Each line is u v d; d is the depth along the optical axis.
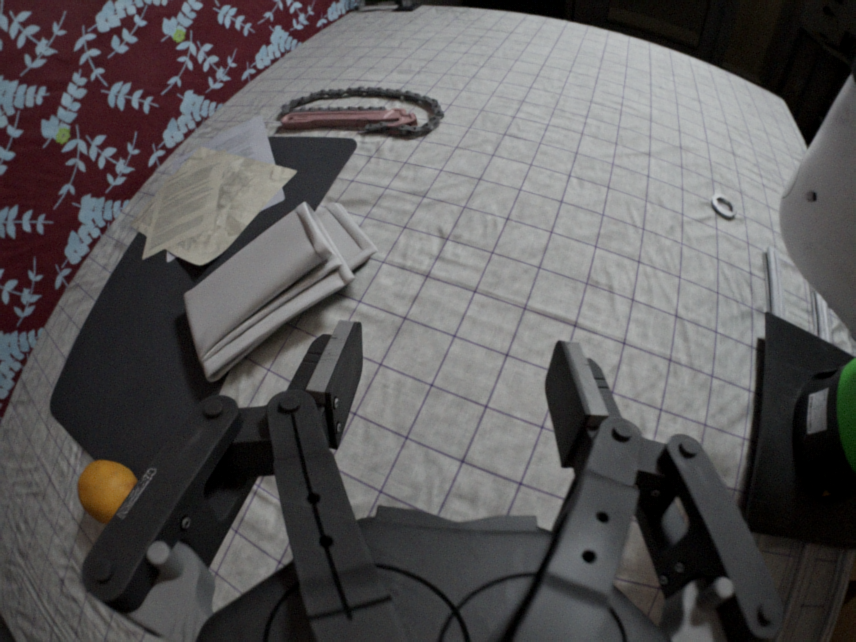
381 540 0.061
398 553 0.059
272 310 0.394
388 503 0.325
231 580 0.292
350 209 0.500
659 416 0.332
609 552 0.053
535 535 0.063
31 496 0.330
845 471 0.193
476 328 0.400
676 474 0.074
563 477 0.320
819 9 0.949
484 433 0.348
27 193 0.383
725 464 0.296
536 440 0.339
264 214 0.514
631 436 0.084
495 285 0.422
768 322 0.333
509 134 0.548
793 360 0.306
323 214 0.448
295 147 0.586
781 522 0.231
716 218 0.440
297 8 0.774
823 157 0.142
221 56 0.659
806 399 0.267
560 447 0.107
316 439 0.079
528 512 0.309
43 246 0.448
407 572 0.056
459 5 1.982
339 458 0.349
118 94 0.482
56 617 0.238
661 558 0.072
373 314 0.420
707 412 0.325
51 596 0.254
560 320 0.394
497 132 0.552
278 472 0.065
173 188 0.588
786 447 0.266
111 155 0.527
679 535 0.077
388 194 0.506
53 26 0.281
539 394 0.360
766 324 0.333
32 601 0.241
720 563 0.052
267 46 0.761
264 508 0.329
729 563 0.051
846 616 0.428
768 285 0.373
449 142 0.549
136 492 0.058
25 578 0.259
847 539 0.191
